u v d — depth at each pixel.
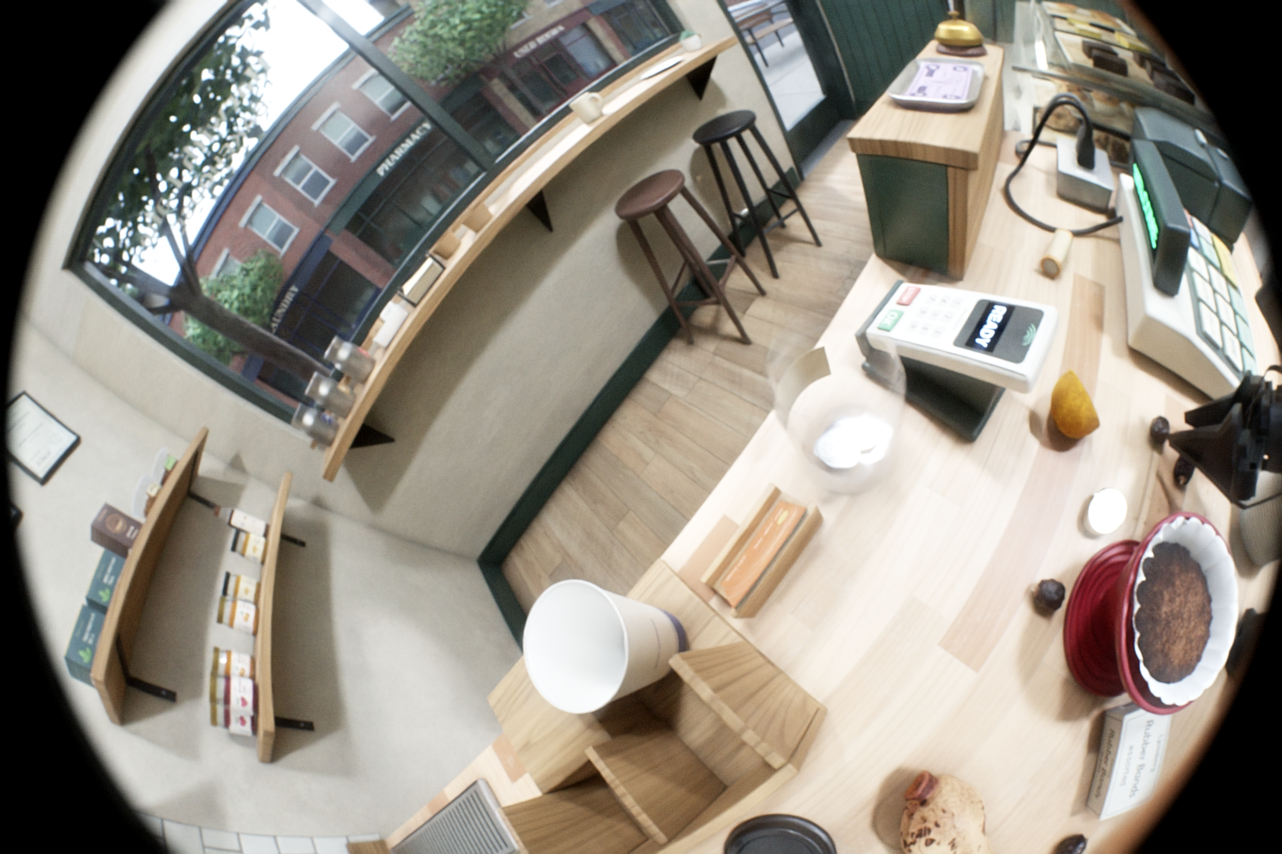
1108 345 0.168
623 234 1.433
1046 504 0.178
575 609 0.264
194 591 0.393
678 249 1.528
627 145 1.235
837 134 1.953
